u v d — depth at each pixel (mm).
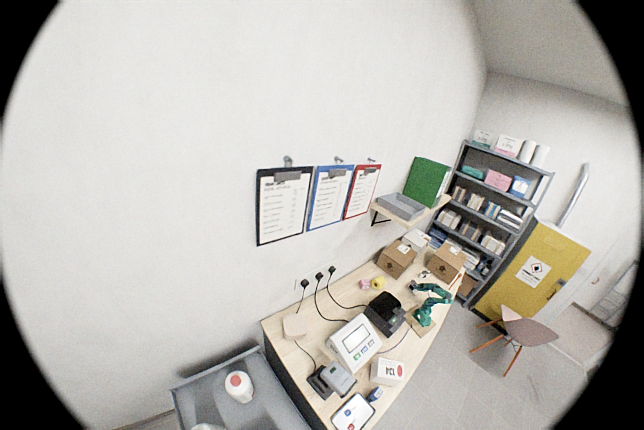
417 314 775
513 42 861
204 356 596
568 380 695
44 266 163
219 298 517
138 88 204
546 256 1091
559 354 989
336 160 572
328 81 426
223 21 231
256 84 329
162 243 338
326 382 422
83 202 202
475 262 1723
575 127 934
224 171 372
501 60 1180
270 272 619
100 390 295
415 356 620
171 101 248
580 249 831
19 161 104
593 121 773
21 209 119
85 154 183
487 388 920
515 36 788
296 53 343
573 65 634
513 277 1354
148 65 197
